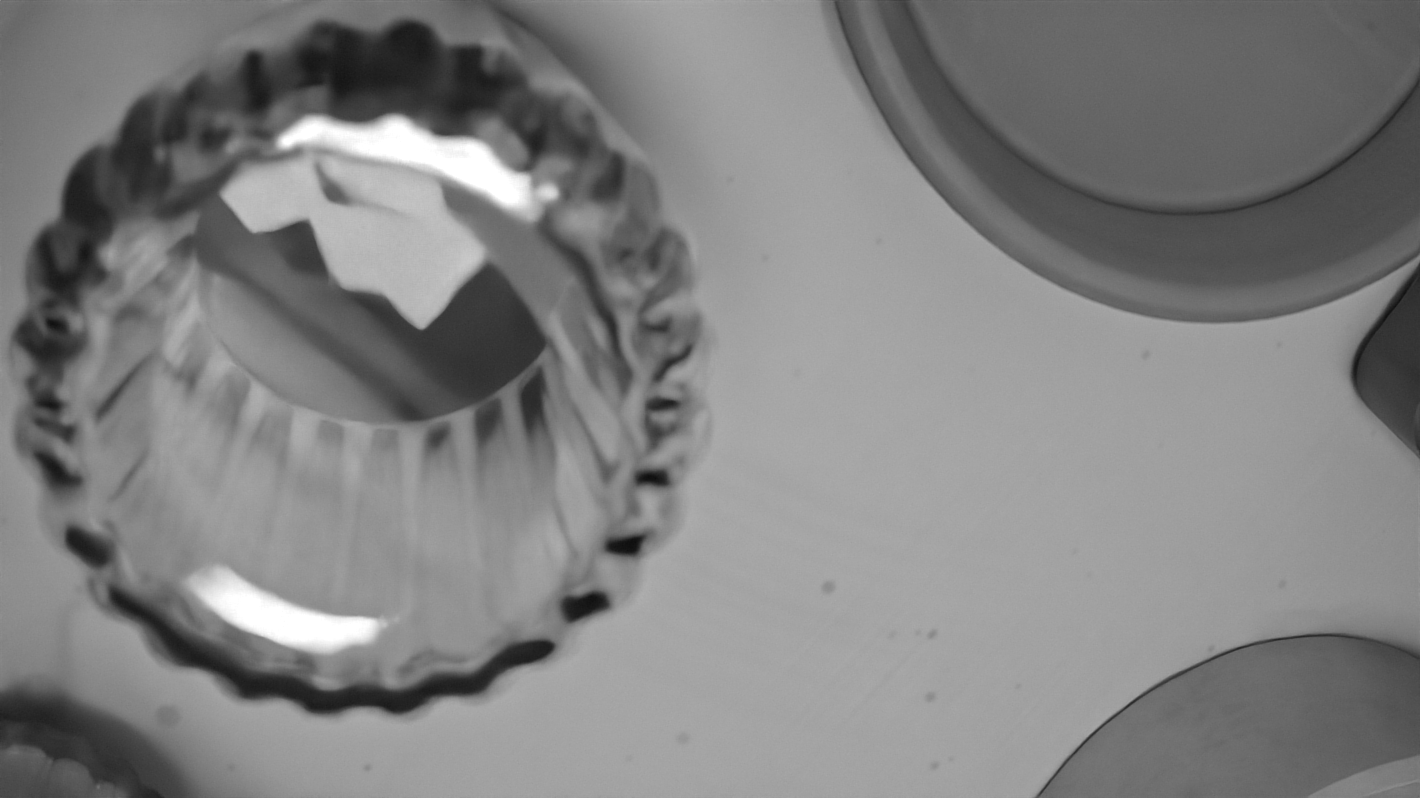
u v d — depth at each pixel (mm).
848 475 249
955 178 212
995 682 264
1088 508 258
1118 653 267
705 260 236
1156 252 228
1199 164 236
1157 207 236
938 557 256
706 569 250
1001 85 227
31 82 212
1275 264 229
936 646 260
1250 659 266
